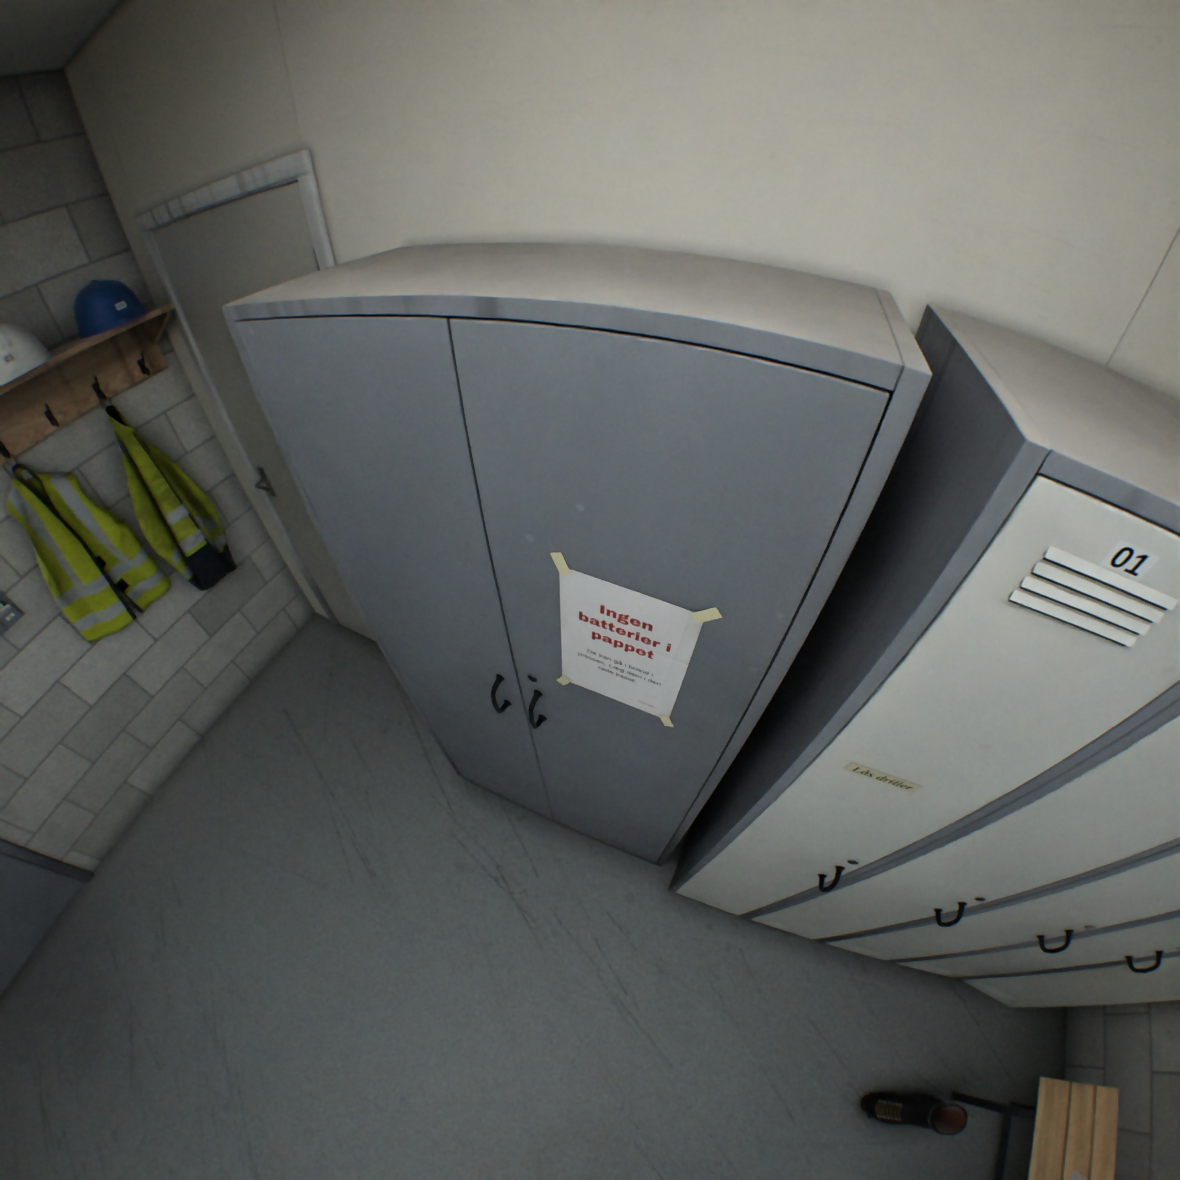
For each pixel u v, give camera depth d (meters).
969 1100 0.971
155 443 1.414
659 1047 1.268
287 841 1.694
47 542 1.116
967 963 1.079
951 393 0.391
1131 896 0.511
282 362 0.574
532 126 0.564
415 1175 0.949
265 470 1.658
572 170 0.602
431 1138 1.037
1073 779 0.410
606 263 0.530
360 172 0.696
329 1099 1.079
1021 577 0.299
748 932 1.527
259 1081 1.076
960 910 0.749
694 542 0.525
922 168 0.426
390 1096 1.115
